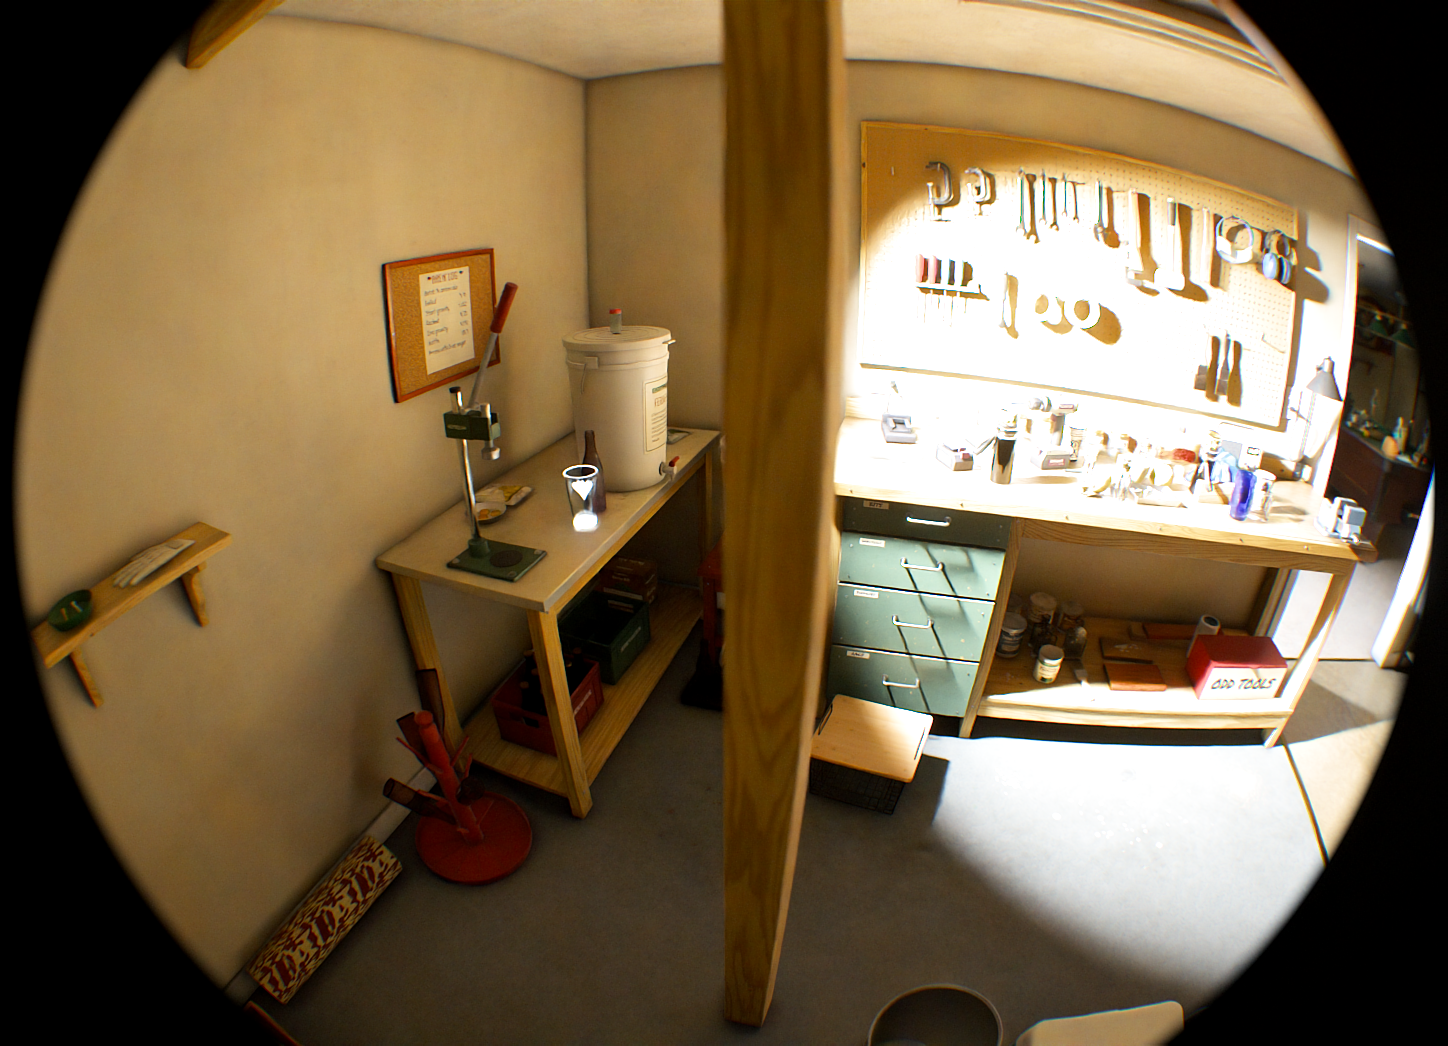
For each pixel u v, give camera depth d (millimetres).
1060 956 1127
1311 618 2281
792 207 464
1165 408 1893
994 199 1825
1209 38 746
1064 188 1700
